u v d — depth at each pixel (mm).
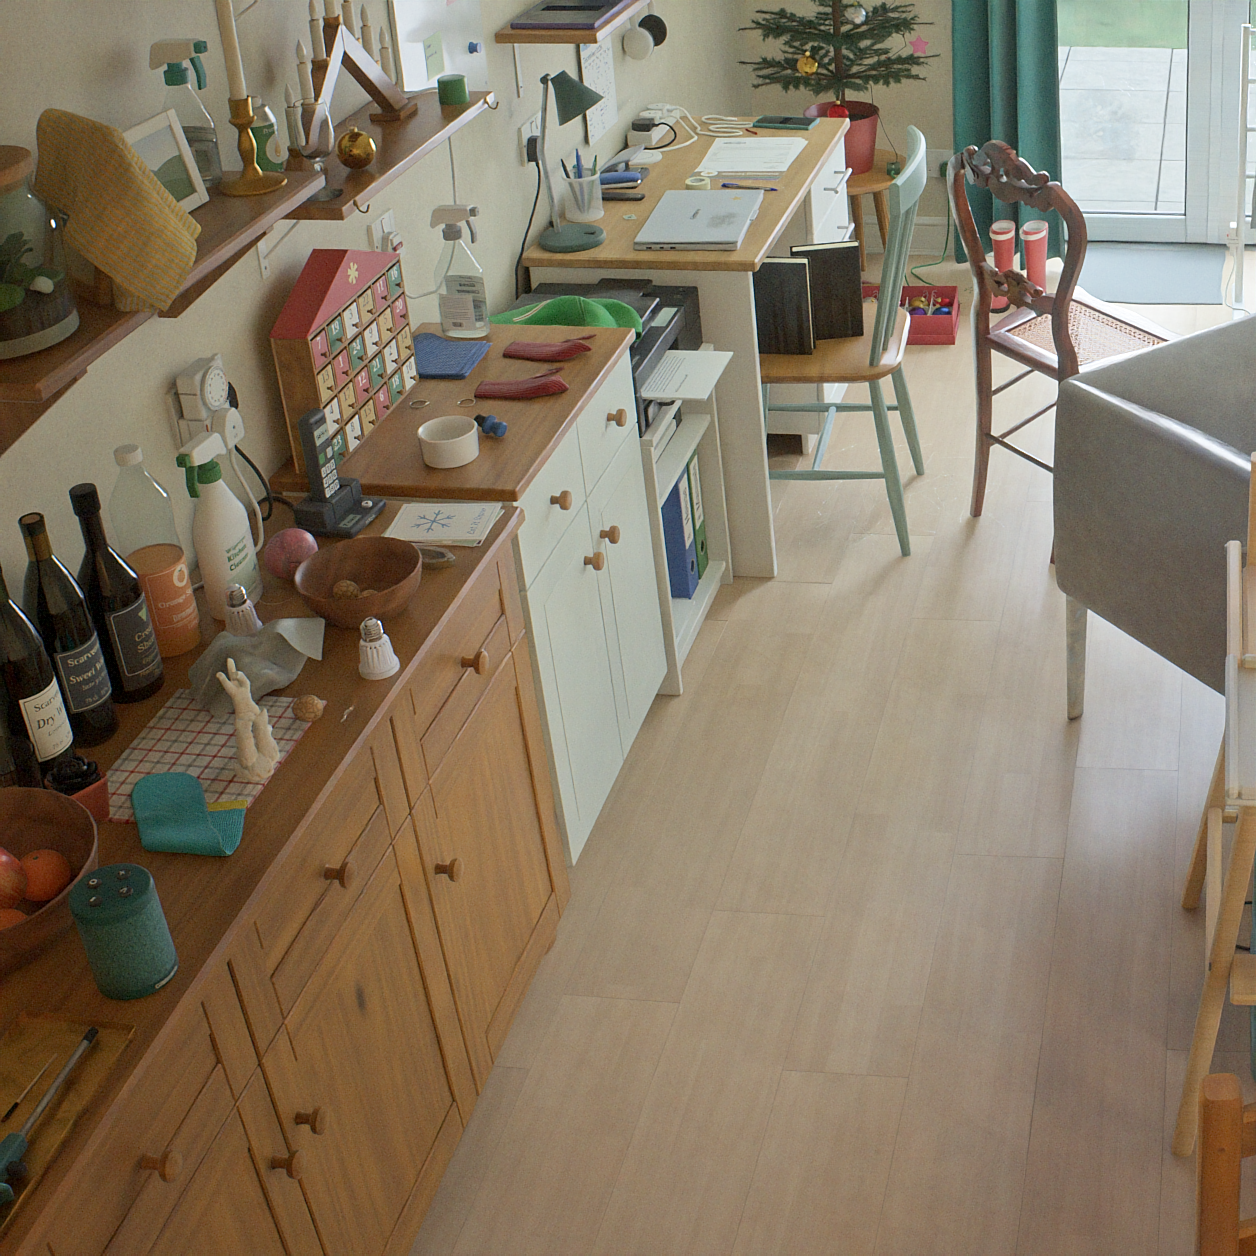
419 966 2304
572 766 2964
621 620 3225
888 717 3518
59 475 2155
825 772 3352
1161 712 3547
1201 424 3309
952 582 3986
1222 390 3352
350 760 2069
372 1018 2160
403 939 2260
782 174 4190
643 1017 2755
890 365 3956
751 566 3982
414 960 2292
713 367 3488
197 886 1841
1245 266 5746
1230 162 5797
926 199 5765
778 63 5285
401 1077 2237
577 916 2964
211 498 2280
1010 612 3877
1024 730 3487
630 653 3279
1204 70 5684
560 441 2871
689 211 3897
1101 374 3275
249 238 2228
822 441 4162
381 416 2879
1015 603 3910
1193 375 3338
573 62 4038
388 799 2214
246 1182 1824
